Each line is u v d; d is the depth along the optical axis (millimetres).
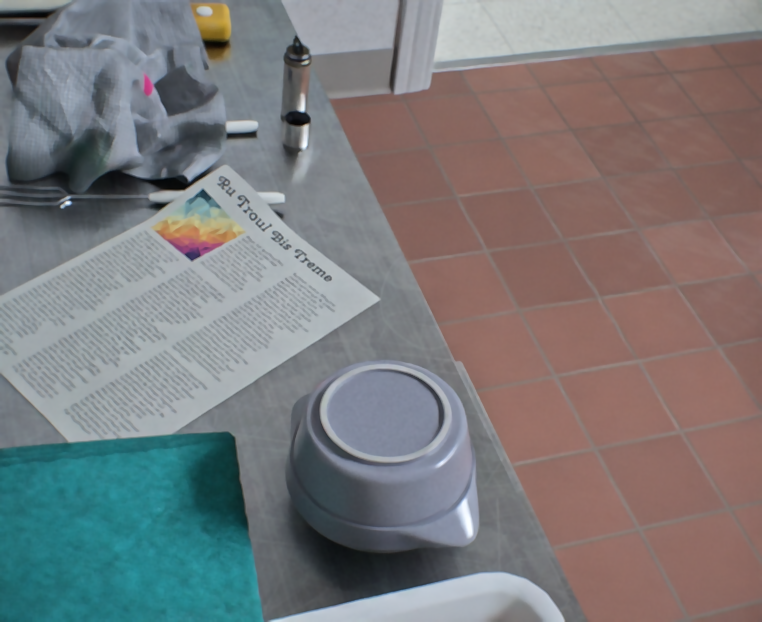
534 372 1973
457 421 612
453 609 586
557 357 2002
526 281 2124
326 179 841
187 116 813
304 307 751
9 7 930
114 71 789
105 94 784
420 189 2270
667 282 2160
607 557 1735
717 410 1957
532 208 2265
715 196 2349
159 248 774
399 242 2160
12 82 870
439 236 2183
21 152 782
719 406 1964
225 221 795
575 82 2574
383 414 611
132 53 883
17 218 781
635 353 2028
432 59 2452
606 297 2116
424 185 2279
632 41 2711
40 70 774
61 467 637
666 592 1705
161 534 615
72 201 797
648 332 2066
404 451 594
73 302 733
